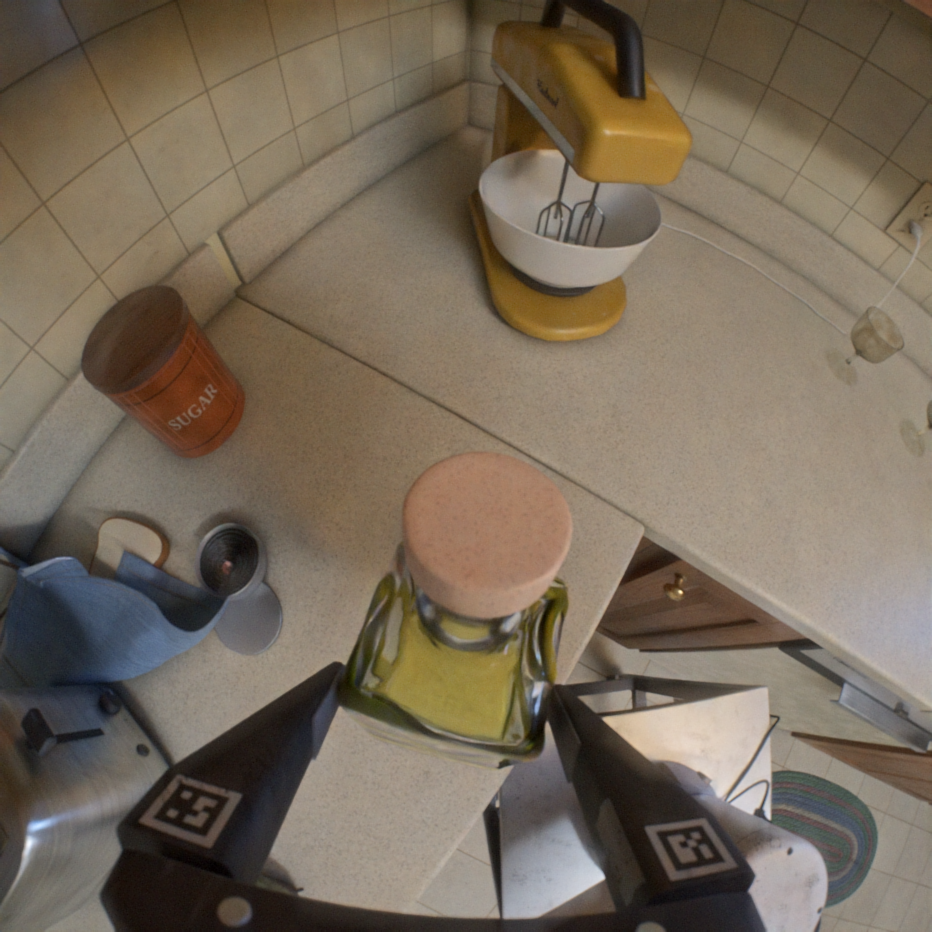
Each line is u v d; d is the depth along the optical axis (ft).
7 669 1.070
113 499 1.400
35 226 0.824
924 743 1.556
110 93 0.771
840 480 1.578
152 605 1.140
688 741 1.756
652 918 0.171
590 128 0.888
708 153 1.867
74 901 0.640
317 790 1.103
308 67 1.306
